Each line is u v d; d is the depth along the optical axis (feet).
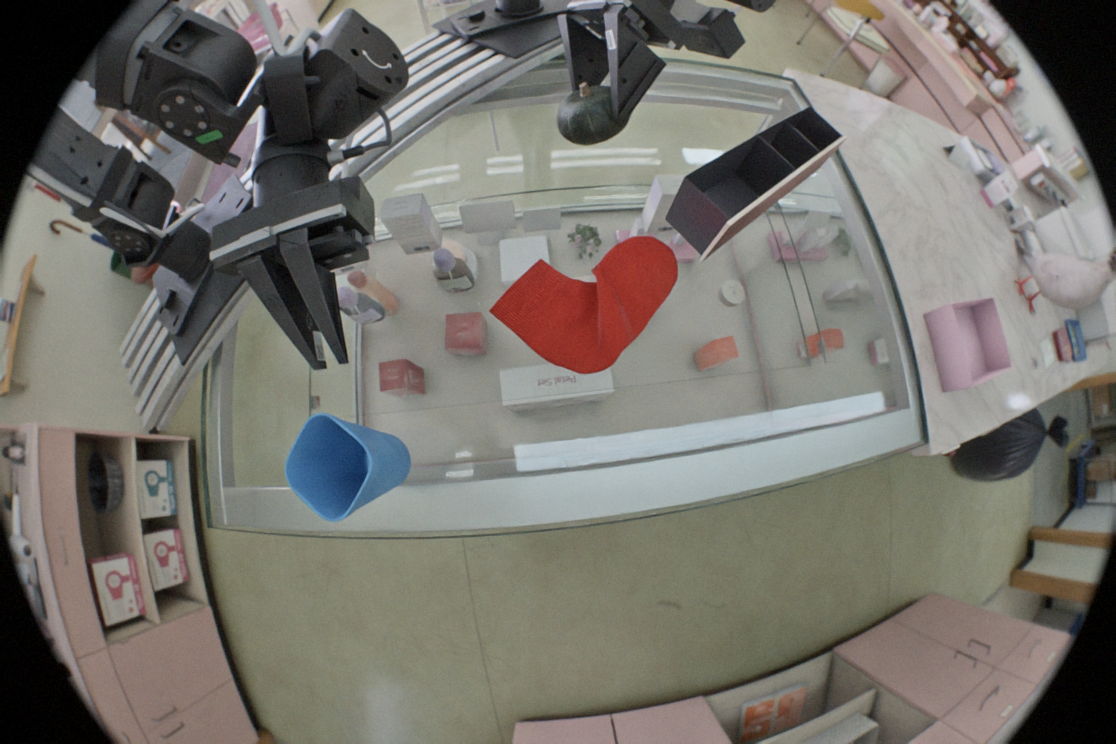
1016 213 1.145
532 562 3.776
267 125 0.523
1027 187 1.389
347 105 0.509
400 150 1.161
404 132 1.107
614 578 3.749
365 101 0.518
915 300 1.111
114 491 2.328
